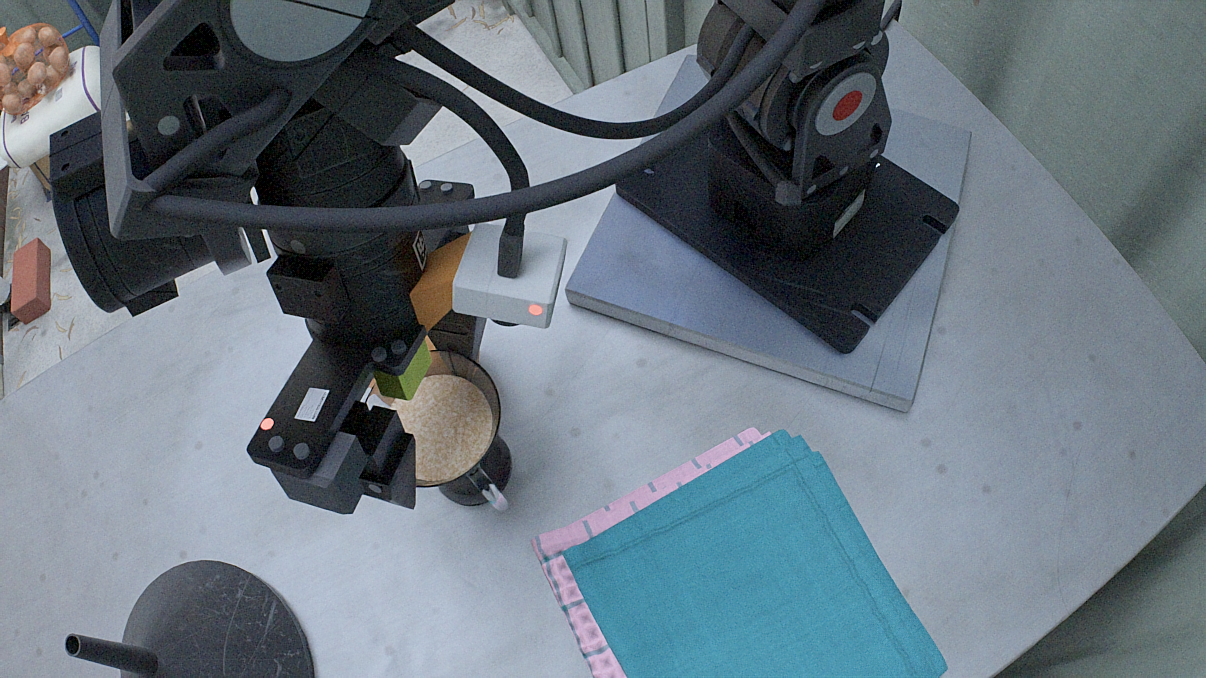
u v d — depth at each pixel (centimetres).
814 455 40.7
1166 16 40.2
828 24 30.1
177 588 36.5
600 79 169.6
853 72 33.7
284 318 48.2
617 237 47.9
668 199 48.0
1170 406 41.5
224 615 35.4
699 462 41.8
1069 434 41.4
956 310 45.9
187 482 42.6
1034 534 38.7
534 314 27.7
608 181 18.9
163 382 46.2
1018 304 45.8
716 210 47.1
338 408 26.5
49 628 37.3
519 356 46.0
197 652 32.6
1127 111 47.7
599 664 35.8
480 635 38.0
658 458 42.5
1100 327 44.6
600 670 35.6
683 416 43.6
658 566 37.8
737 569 37.5
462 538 40.7
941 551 38.8
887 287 44.1
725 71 32.2
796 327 44.2
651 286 46.0
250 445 25.2
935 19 63.0
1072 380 43.0
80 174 18.9
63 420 45.0
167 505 41.9
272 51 17.4
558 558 38.2
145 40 15.0
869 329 43.8
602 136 27.5
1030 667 56.3
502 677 36.8
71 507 41.7
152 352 47.4
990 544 38.7
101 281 20.3
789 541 38.0
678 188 48.3
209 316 48.6
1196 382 42.1
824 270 44.9
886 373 42.4
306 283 25.0
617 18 138.0
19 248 176.5
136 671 29.2
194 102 22.4
